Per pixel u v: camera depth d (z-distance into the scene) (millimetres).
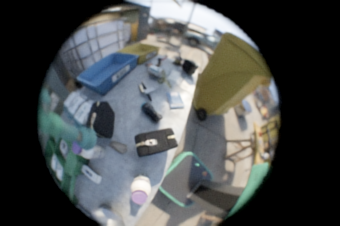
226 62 527
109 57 373
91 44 471
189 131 1115
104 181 172
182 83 422
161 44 3003
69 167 105
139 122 286
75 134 53
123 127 268
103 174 183
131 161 224
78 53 430
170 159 245
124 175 199
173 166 648
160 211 555
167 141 171
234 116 1481
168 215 522
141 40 3110
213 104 921
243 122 1486
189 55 2728
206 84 953
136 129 273
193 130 1132
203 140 1083
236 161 907
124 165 214
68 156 119
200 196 407
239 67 408
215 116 1336
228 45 387
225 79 642
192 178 605
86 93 305
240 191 165
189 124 1166
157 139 170
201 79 979
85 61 584
